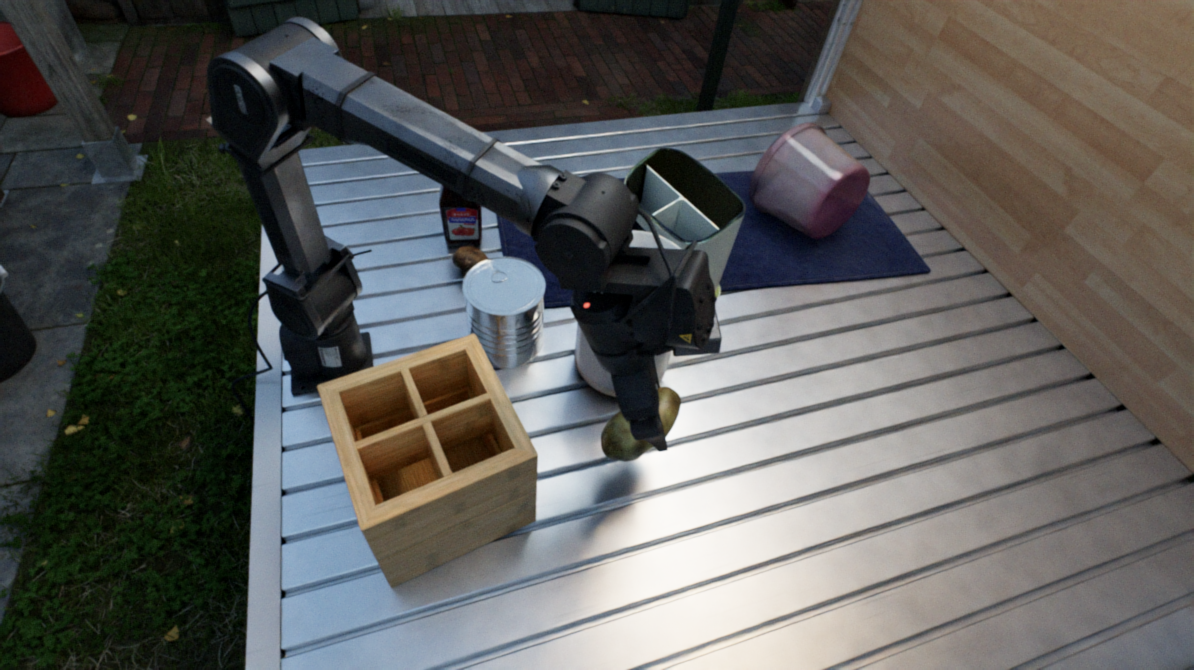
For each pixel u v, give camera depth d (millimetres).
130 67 2605
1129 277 829
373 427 653
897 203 1138
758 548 683
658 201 879
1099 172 841
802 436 785
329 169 1059
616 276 470
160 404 1547
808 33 3431
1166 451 818
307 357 742
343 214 987
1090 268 875
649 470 734
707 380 830
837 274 988
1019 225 965
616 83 2869
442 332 845
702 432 776
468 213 910
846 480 748
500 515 624
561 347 846
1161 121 763
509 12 3274
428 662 582
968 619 664
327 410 580
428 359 629
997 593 673
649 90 2857
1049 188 910
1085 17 823
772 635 624
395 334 836
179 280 1845
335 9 2968
